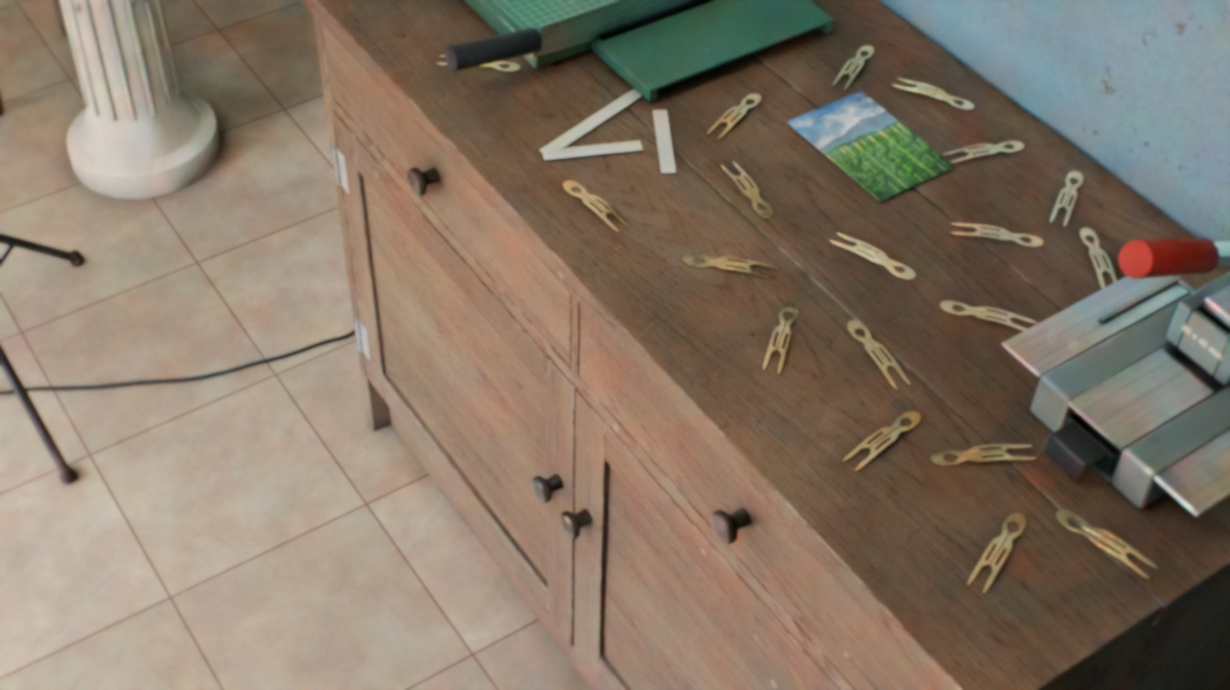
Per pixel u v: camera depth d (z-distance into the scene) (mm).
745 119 1616
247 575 2146
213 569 2151
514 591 2140
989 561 1225
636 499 1590
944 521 1258
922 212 1522
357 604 2118
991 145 1591
